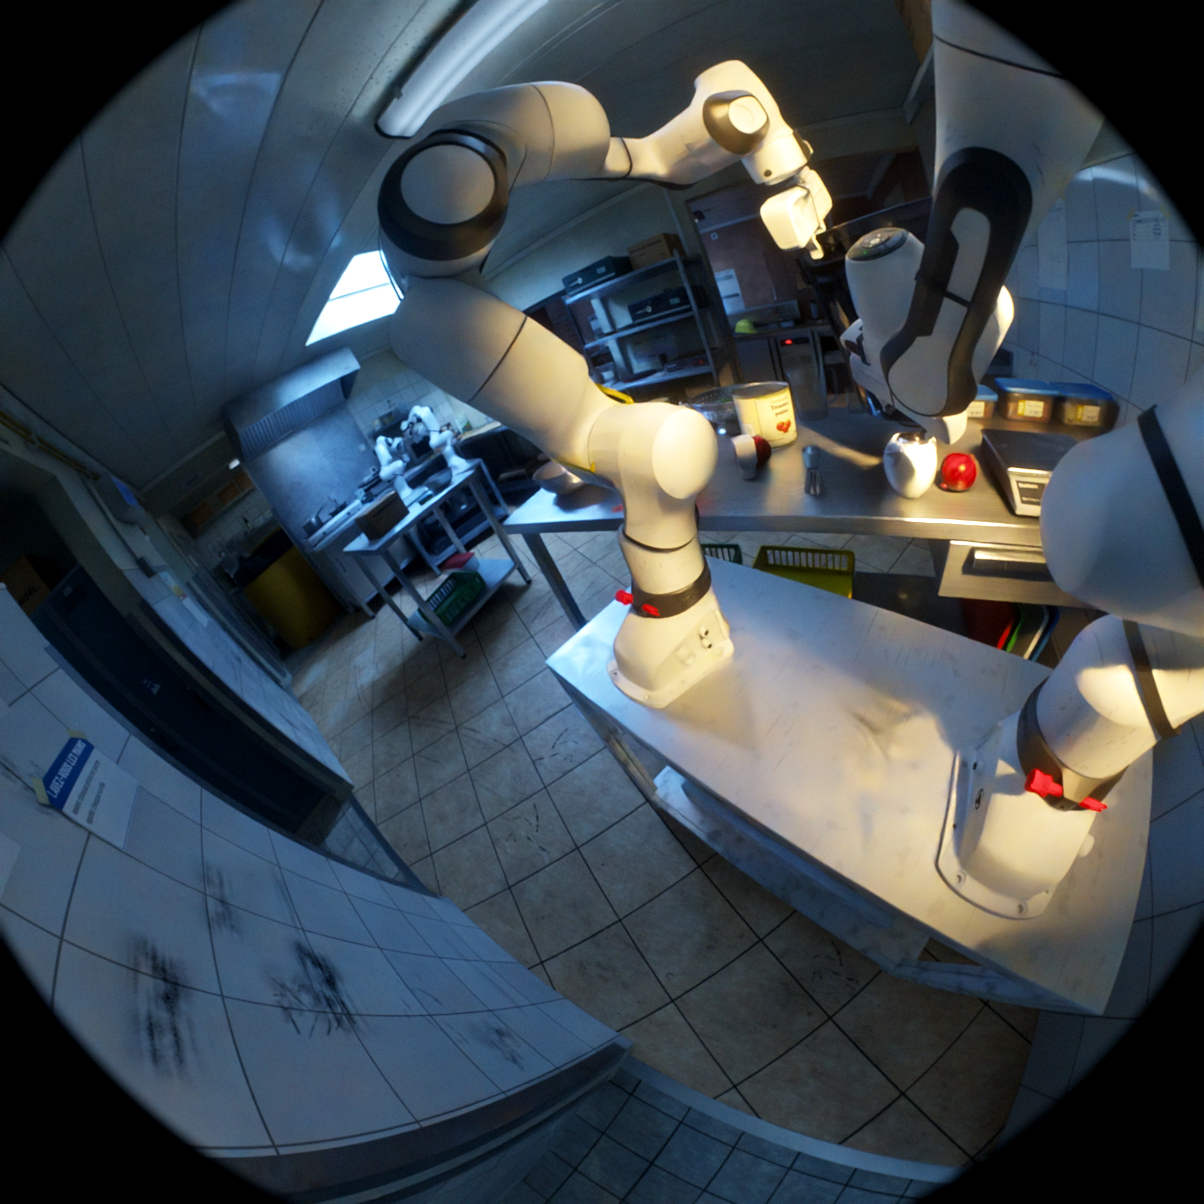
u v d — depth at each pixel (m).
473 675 2.079
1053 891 0.130
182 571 2.097
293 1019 0.192
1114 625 0.121
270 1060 0.116
